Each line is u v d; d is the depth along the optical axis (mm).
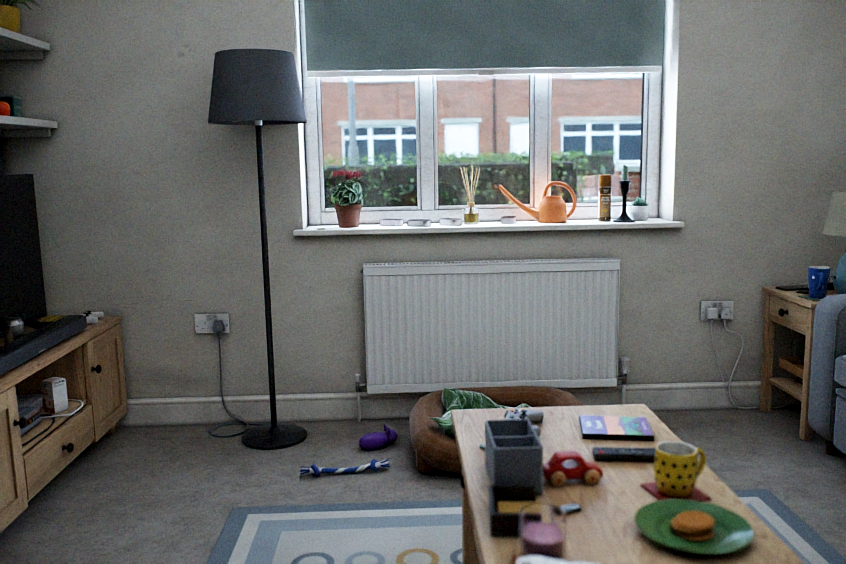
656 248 3312
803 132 3255
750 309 3371
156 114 3143
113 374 3161
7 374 2363
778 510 2424
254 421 3352
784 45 3195
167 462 2924
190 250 3237
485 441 1686
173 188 3194
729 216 3301
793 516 2383
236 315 3289
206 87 3134
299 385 3349
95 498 2621
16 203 2837
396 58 3247
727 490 1556
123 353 3297
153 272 3246
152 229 3217
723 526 1392
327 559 2179
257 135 2956
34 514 2510
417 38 3236
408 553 2203
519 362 3272
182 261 3243
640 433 1840
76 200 3186
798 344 3405
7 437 2304
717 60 3194
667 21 3299
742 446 2976
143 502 2584
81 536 2356
